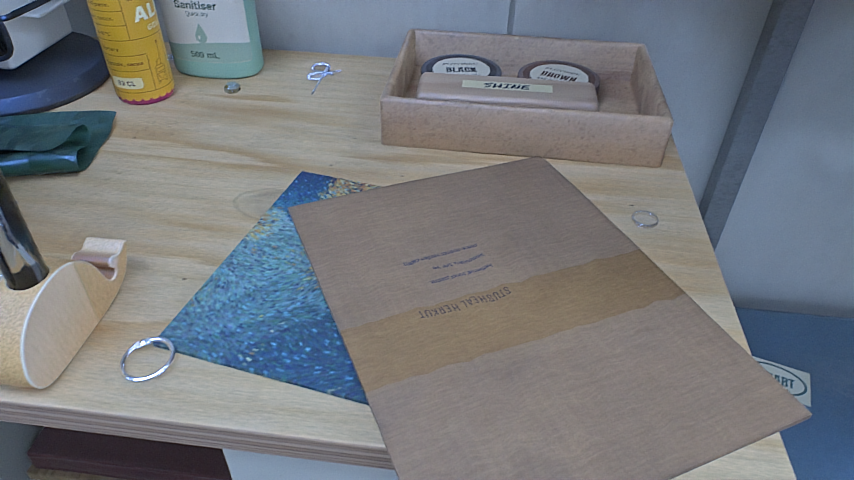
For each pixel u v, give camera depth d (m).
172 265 0.420
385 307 0.380
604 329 0.374
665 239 0.452
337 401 0.337
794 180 0.747
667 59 0.677
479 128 0.525
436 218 0.452
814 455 0.611
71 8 0.727
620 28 0.663
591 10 0.655
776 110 0.697
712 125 0.717
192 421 0.326
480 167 0.523
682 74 0.685
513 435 0.315
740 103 0.681
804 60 0.659
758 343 0.724
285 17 0.701
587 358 0.357
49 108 0.585
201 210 0.469
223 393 0.340
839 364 0.701
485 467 0.302
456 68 0.616
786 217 0.780
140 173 0.506
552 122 0.513
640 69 0.603
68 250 0.430
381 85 0.642
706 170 0.754
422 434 0.313
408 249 0.423
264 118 0.582
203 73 0.641
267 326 0.373
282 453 0.331
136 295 0.397
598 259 0.424
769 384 0.346
